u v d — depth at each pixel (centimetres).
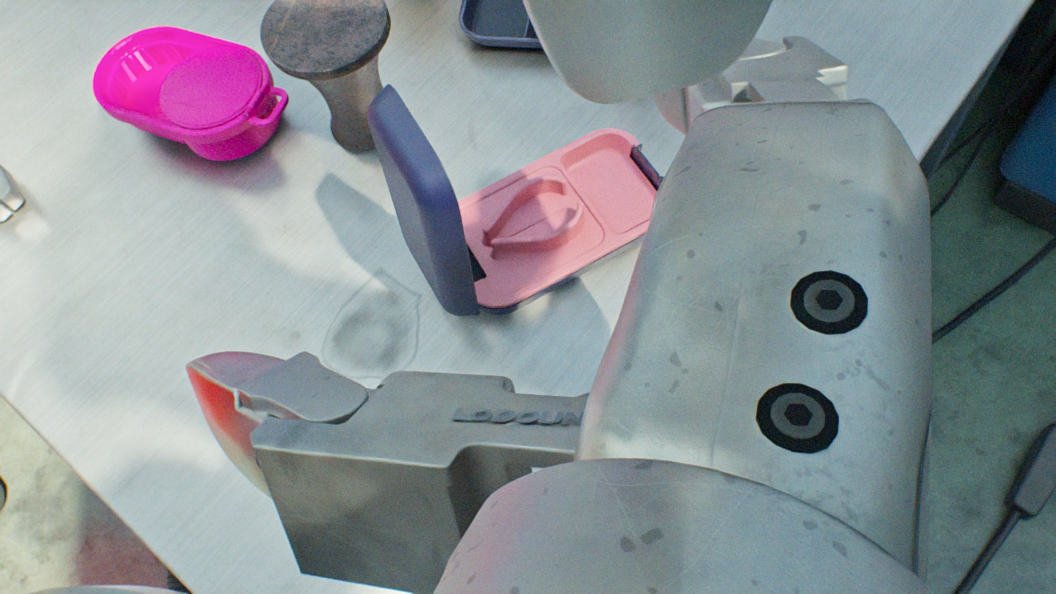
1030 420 114.9
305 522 13.0
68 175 37.3
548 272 31.3
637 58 8.0
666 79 8.5
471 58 38.1
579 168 34.3
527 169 33.4
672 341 9.8
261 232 34.9
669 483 7.6
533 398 12.5
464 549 8.0
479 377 13.7
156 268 34.6
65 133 38.4
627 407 9.5
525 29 37.1
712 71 8.6
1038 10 131.2
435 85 37.6
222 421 15.2
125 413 31.7
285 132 37.2
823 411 8.7
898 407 9.1
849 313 9.2
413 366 31.5
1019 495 107.3
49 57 40.8
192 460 30.6
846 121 12.1
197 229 35.3
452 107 36.9
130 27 41.1
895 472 8.8
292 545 13.4
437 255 26.5
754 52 17.8
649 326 10.1
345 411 13.0
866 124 11.9
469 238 32.3
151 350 32.8
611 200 33.4
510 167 35.1
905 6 37.0
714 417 8.9
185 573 28.8
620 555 6.9
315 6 32.0
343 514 12.6
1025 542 107.9
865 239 9.8
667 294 10.3
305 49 31.0
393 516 12.2
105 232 35.7
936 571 107.4
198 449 30.8
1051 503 109.8
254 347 32.5
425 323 32.2
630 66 8.1
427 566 12.4
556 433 11.6
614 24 7.4
